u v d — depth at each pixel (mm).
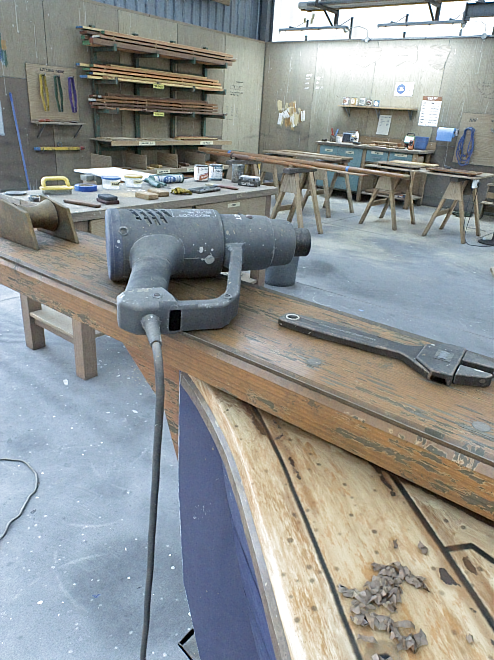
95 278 608
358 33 8357
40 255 682
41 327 2697
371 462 405
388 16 7995
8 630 1281
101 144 7177
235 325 501
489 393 405
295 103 9165
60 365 2569
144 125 7658
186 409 591
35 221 739
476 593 300
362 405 381
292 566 317
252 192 2978
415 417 365
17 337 2836
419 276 4450
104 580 1431
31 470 1834
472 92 7346
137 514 1669
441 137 7617
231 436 441
